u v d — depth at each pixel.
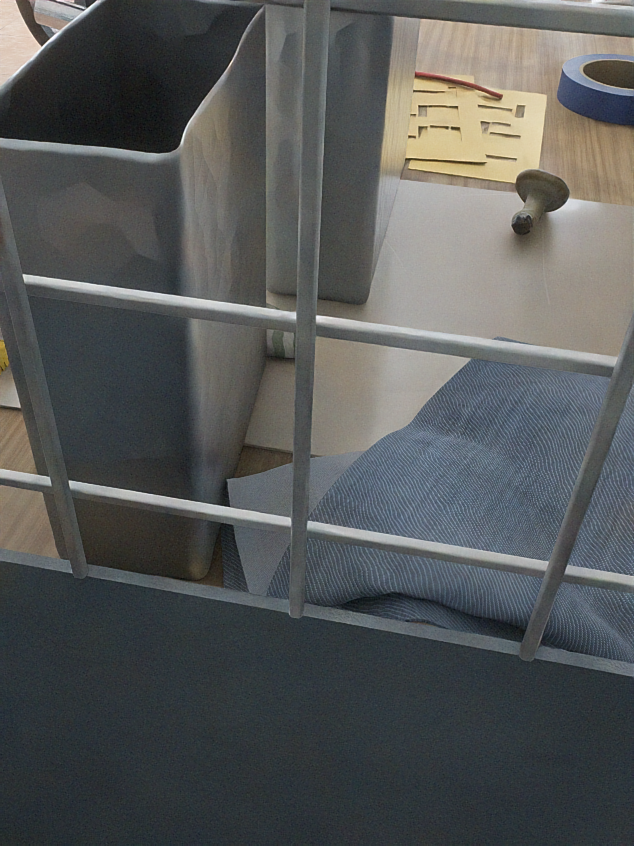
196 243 0.271
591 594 0.351
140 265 0.255
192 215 0.262
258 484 0.371
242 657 0.242
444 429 0.426
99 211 0.245
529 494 0.389
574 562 0.364
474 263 0.556
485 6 0.123
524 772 0.252
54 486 0.206
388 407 0.442
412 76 0.603
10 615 0.251
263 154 0.377
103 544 0.345
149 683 0.261
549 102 0.786
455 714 0.240
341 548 0.333
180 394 0.286
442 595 0.312
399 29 0.449
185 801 0.310
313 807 0.293
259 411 0.436
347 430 0.427
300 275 0.154
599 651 0.318
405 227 0.590
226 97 0.286
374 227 0.482
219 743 0.277
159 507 0.209
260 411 0.436
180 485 0.315
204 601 0.228
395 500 0.353
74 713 0.283
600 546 0.369
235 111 0.303
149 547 0.343
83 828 0.344
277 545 0.363
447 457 0.387
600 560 0.364
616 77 0.815
